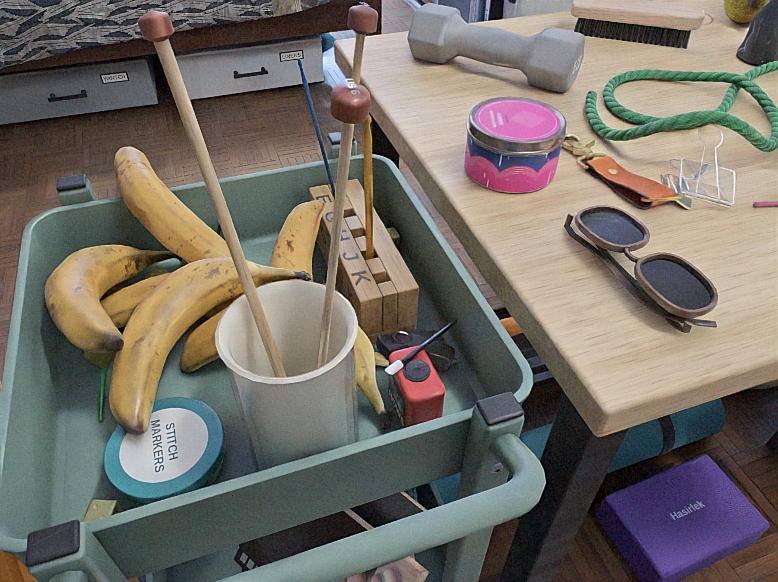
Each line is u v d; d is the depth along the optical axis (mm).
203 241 444
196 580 627
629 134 552
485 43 670
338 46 758
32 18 1794
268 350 331
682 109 638
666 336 402
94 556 277
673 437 1107
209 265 418
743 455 1177
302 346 360
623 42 770
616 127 609
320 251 536
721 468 1157
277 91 2314
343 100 180
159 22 232
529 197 518
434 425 327
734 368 383
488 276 477
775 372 402
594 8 755
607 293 432
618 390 369
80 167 1915
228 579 250
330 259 239
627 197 515
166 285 406
